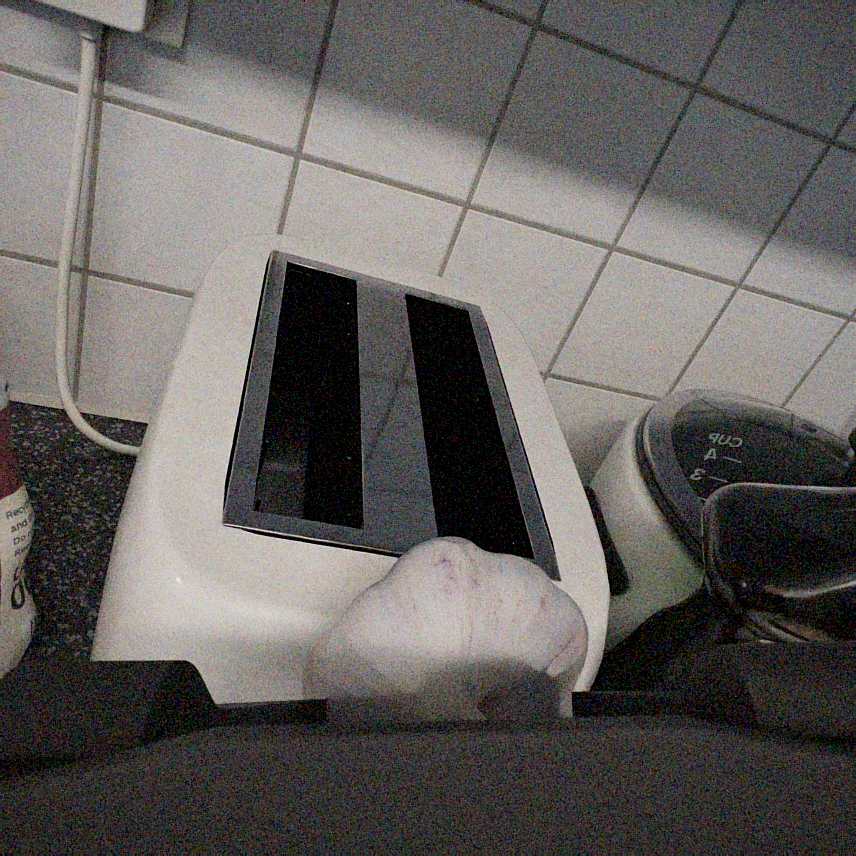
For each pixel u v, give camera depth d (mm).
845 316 532
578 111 411
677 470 350
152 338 459
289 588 193
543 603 151
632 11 384
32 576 378
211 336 269
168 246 424
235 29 361
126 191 401
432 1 367
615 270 479
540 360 515
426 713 138
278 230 428
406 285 359
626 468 366
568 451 293
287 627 187
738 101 422
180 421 228
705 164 443
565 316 495
